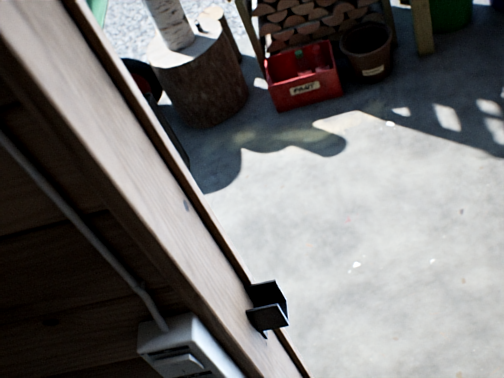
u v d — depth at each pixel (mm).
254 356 825
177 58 2745
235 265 825
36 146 503
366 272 2236
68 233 589
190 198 716
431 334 2017
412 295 2125
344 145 2665
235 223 2567
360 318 2128
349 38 2854
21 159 499
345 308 2169
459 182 2365
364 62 2746
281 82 2793
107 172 523
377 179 2492
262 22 2882
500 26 2848
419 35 2787
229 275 804
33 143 501
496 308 2008
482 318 2001
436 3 2796
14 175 527
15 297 666
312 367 2066
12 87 448
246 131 2905
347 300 2187
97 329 730
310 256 2352
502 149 2403
